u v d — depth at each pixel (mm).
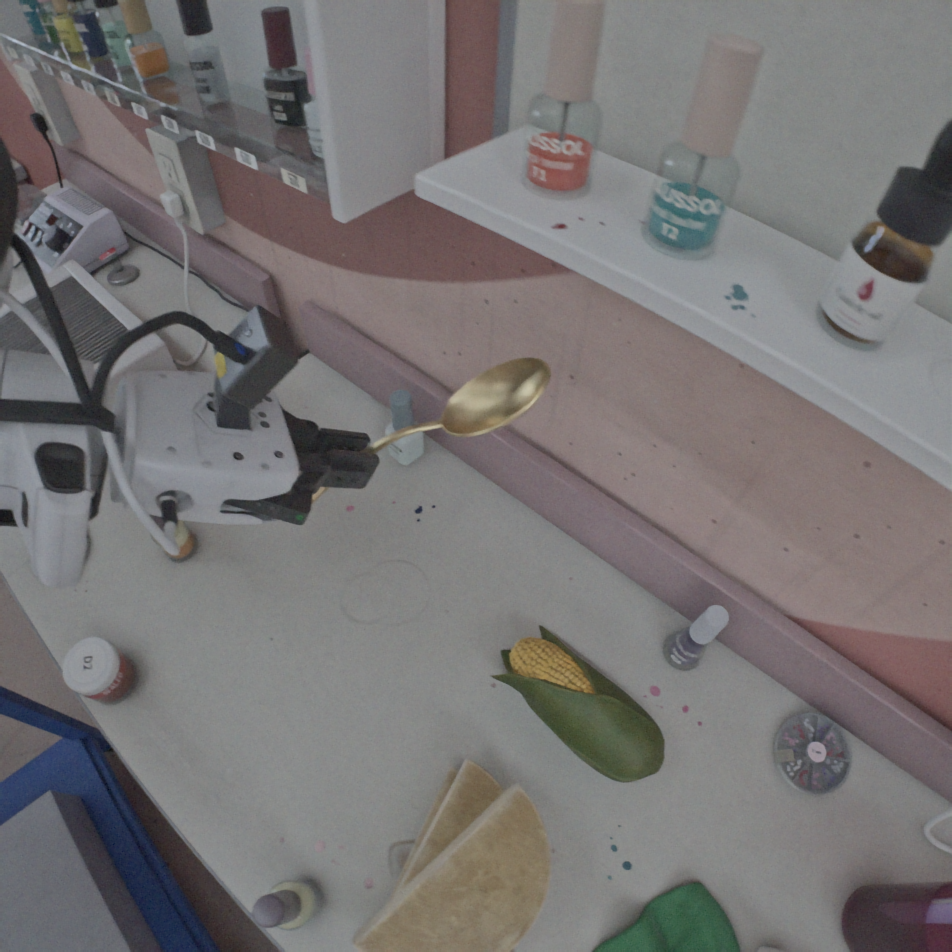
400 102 315
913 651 371
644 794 414
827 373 196
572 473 499
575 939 352
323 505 549
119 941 751
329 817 393
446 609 496
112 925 763
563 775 421
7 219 193
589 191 258
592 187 261
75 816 888
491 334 469
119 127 686
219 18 398
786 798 411
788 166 231
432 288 480
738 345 208
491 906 302
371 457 412
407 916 294
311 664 460
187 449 307
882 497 318
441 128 353
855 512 339
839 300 196
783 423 337
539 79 280
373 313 566
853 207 223
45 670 1225
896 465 300
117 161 764
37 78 710
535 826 329
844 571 374
